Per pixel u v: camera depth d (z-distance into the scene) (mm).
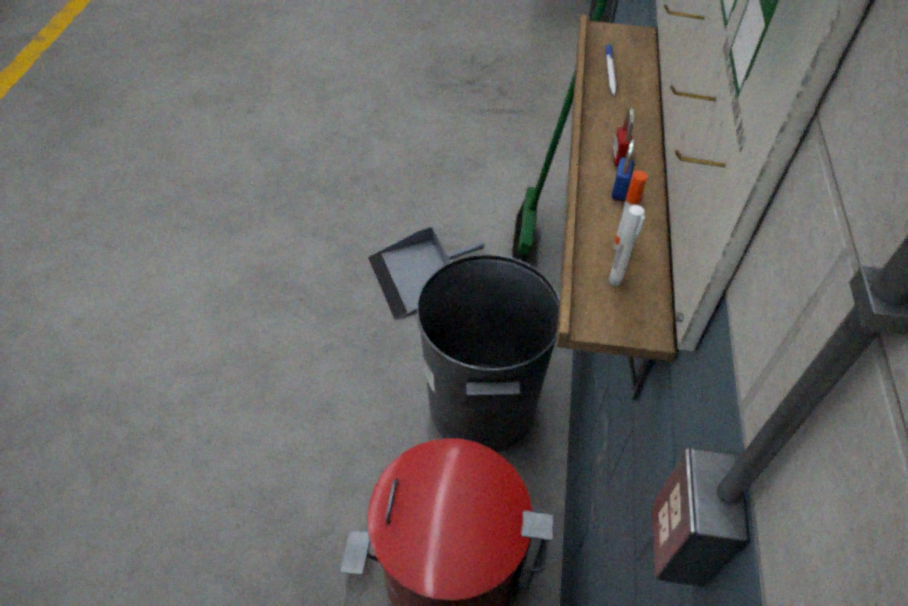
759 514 519
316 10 3283
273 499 1800
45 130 2710
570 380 2035
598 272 892
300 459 1870
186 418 1941
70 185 2519
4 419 1932
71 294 2209
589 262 902
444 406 1742
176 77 2937
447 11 3293
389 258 2315
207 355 2072
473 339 1964
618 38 1231
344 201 2487
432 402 1818
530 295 1756
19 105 2805
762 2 524
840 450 410
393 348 2097
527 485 1833
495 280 1778
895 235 379
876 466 369
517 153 2662
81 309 2172
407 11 3288
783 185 552
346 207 2468
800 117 507
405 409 1968
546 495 1816
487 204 2487
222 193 2504
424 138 2710
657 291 874
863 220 416
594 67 1175
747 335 592
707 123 737
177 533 1742
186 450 1882
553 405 1983
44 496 1797
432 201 2493
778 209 557
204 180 2545
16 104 2809
